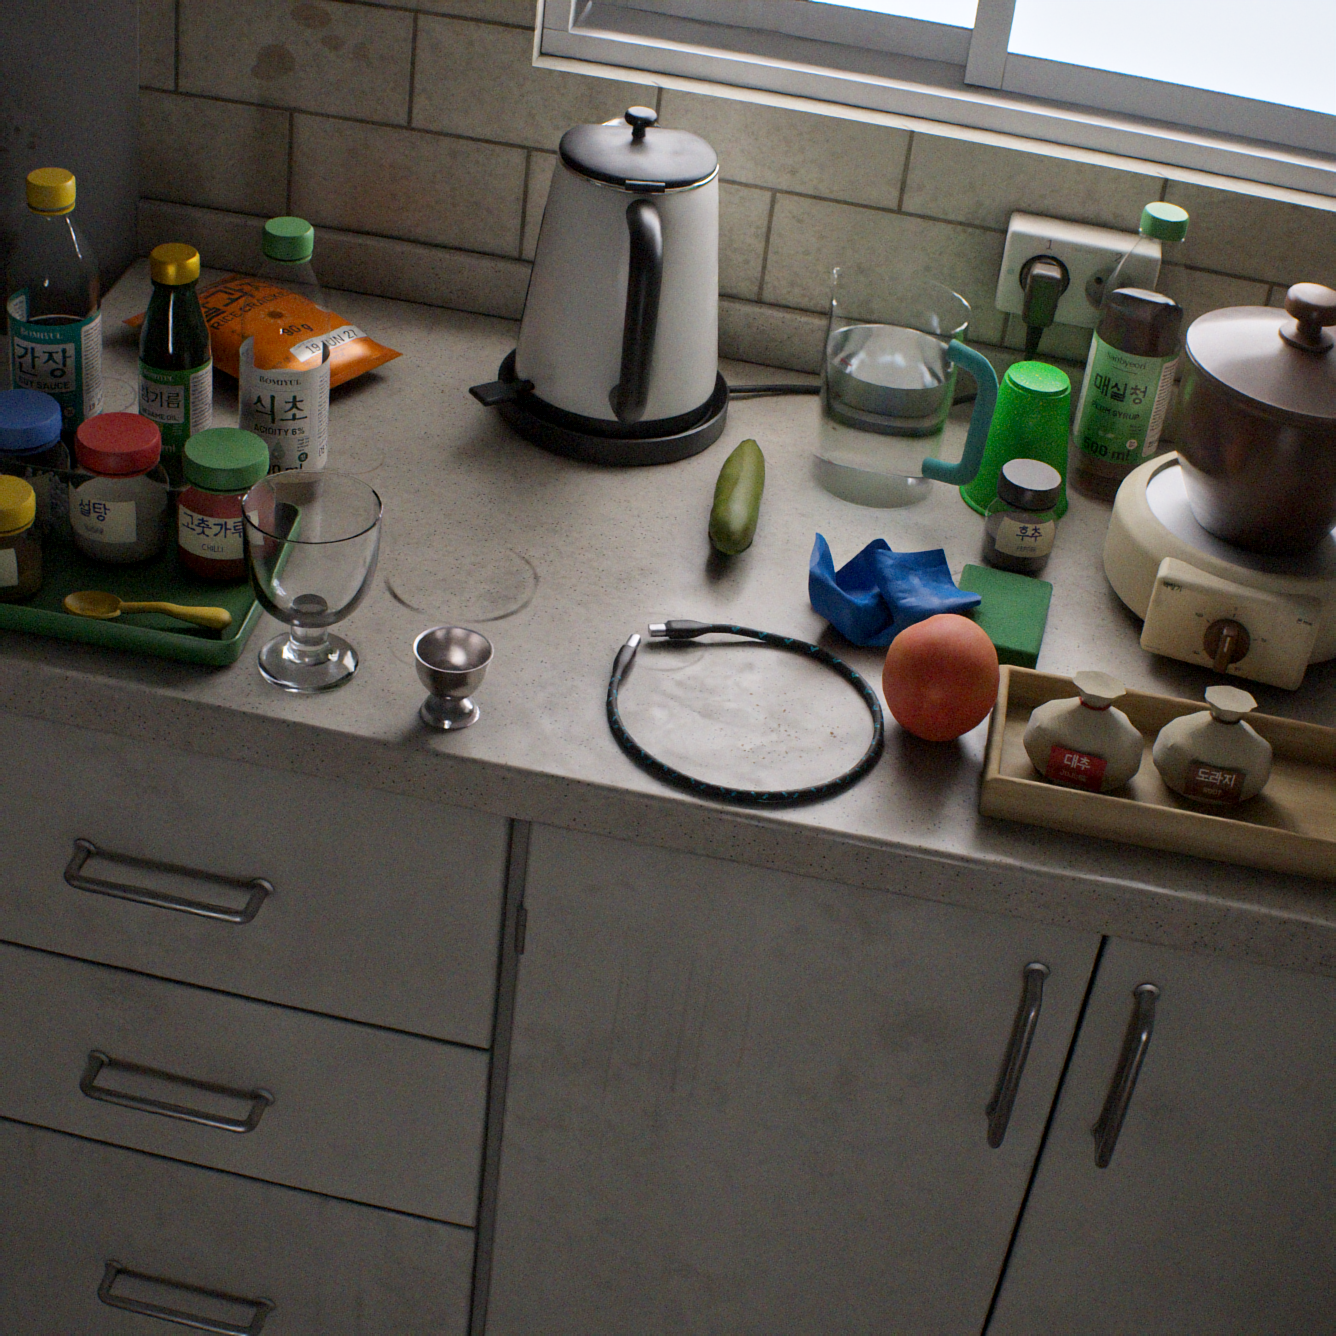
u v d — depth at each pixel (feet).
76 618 4.886
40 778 5.088
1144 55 5.849
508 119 6.046
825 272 6.122
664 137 5.615
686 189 5.480
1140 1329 5.420
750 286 6.185
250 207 6.326
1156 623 5.225
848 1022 5.039
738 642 5.192
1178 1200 5.160
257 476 5.050
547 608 5.224
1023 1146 5.151
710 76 5.975
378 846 5.009
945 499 5.796
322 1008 5.314
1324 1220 5.117
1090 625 5.398
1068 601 5.473
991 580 5.401
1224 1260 5.242
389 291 6.352
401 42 5.979
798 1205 5.385
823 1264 5.484
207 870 5.143
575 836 4.891
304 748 4.811
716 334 5.828
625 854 4.893
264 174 6.262
